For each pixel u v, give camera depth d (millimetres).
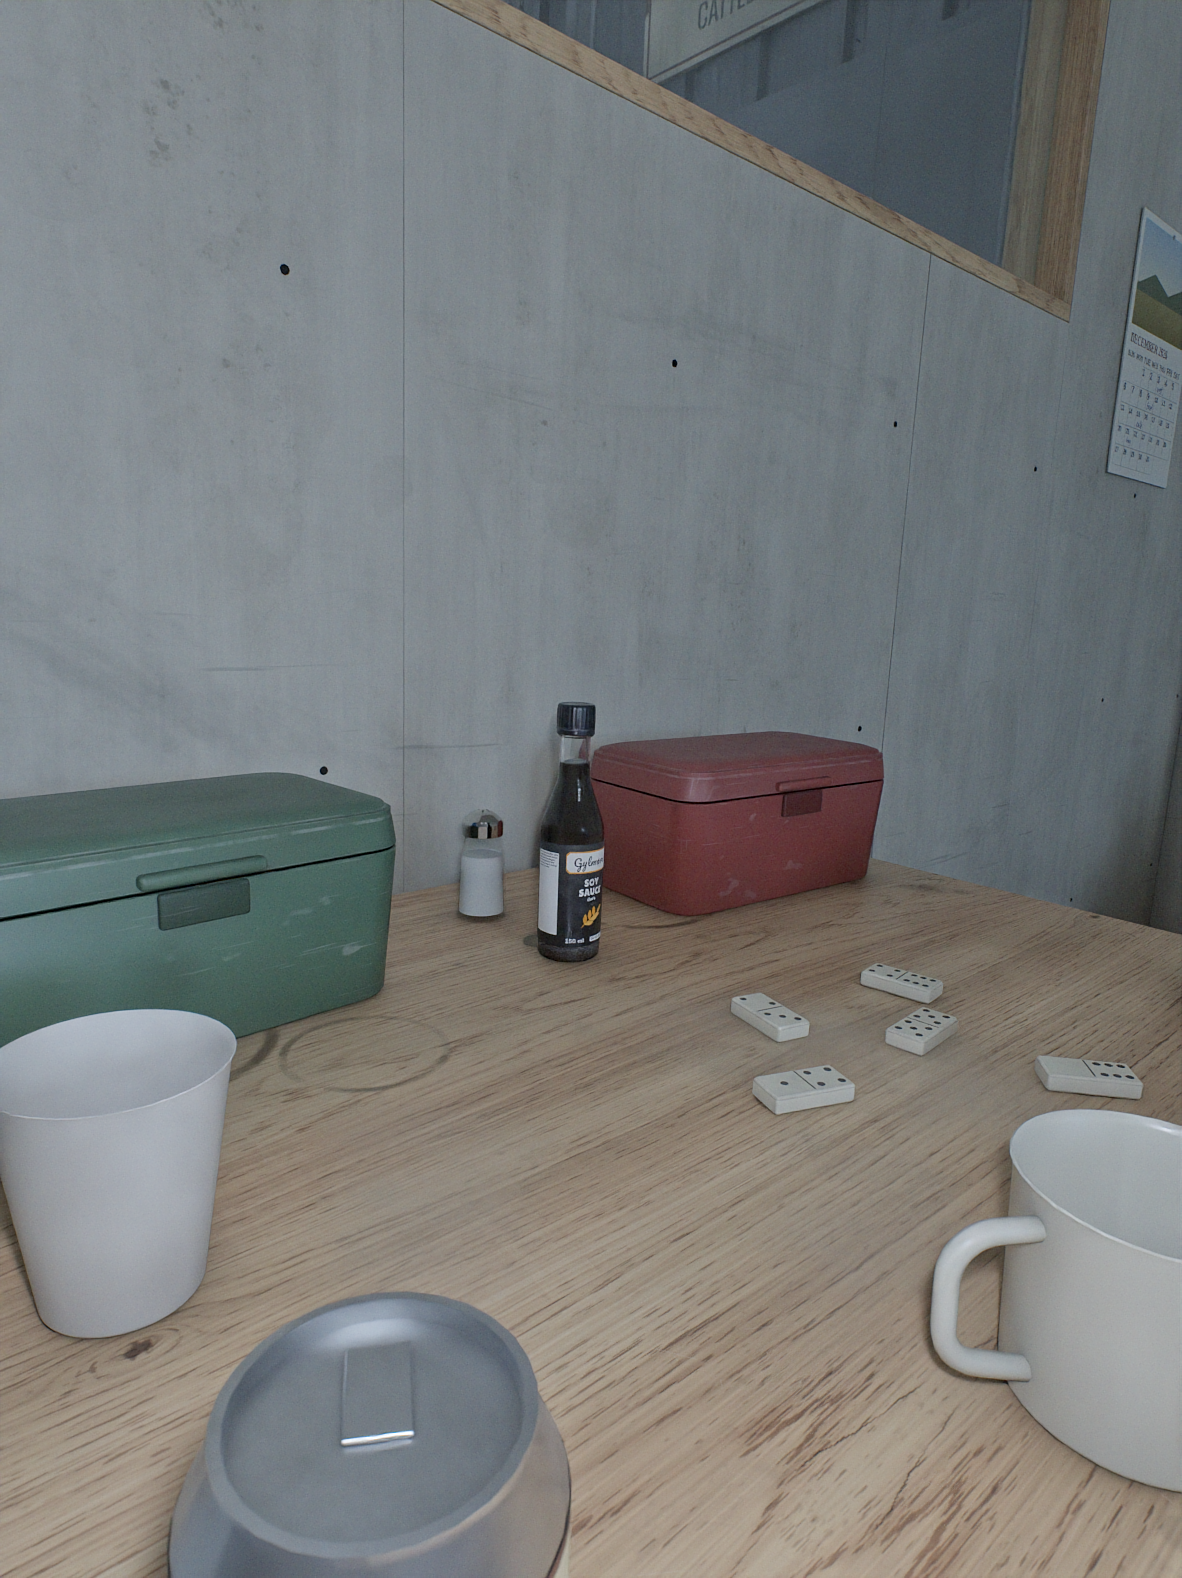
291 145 716
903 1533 279
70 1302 330
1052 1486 296
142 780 723
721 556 1099
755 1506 285
